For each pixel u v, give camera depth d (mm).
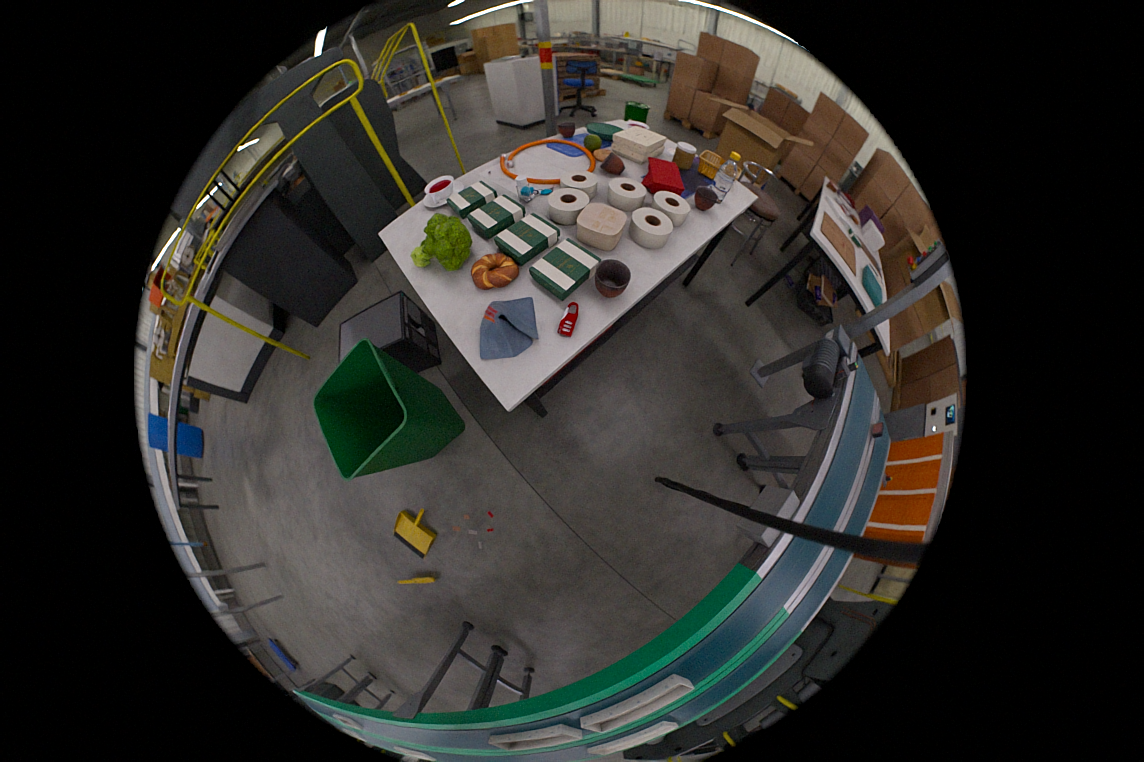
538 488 1176
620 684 244
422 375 1353
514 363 517
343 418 827
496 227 583
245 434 1342
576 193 569
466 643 918
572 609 986
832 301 1085
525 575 1058
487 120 2262
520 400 504
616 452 1198
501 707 247
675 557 1028
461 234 501
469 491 1186
